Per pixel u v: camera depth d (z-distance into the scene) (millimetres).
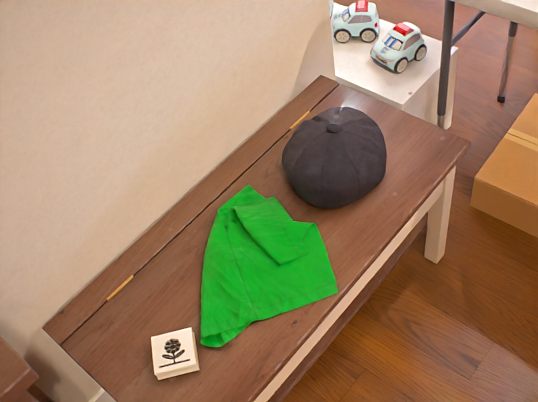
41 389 1315
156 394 1083
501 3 1220
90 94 1065
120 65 1087
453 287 1654
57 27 953
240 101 1402
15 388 756
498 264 1679
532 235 1722
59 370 1334
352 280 1178
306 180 1236
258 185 1360
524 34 2283
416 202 1273
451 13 1428
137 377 1108
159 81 1179
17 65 929
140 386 1096
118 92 1113
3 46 896
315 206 1291
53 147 1055
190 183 1397
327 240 1243
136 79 1132
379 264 1346
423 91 1729
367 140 1277
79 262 1234
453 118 2051
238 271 1209
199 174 1408
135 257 1280
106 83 1082
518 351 1515
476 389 1470
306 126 1327
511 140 1784
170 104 1231
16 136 986
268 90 1465
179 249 1278
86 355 1150
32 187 1058
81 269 1247
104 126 1124
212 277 1205
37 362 1267
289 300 1165
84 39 1003
